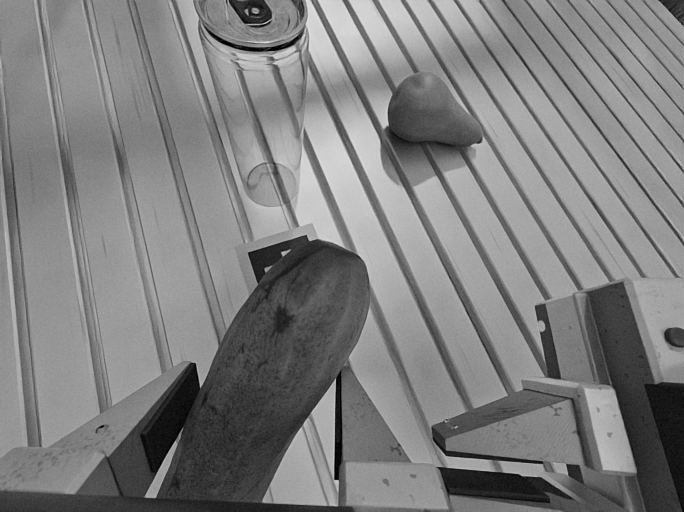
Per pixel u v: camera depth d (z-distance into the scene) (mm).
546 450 90
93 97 282
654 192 362
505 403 110
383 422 86
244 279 248
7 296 217
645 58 457
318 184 290
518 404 104
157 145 277
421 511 60
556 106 389
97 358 221
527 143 355
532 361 265
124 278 234
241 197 273
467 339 262
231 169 281
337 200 288
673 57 470
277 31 135
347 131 318
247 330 90
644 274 320
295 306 85
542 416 93
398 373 255
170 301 234
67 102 276
